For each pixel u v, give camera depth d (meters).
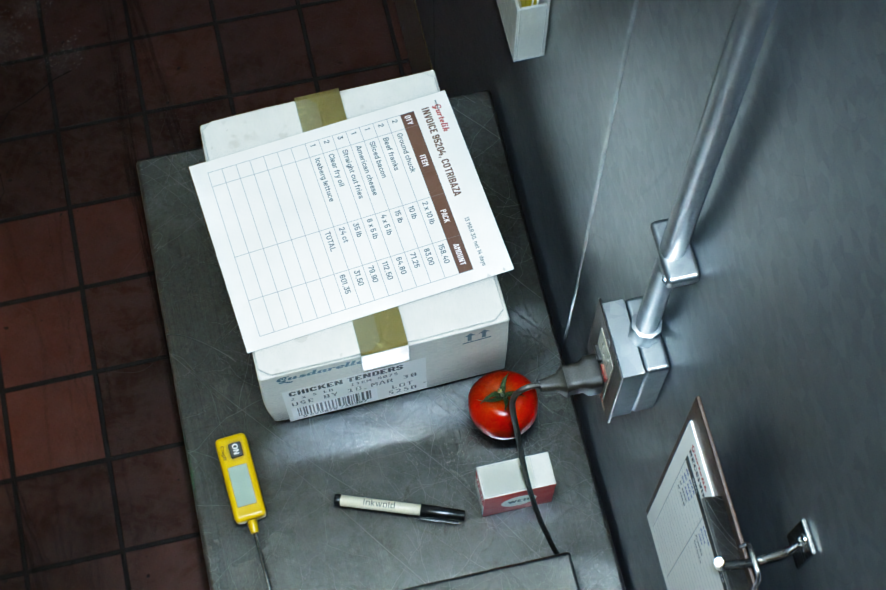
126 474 2.549
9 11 2.870
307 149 1.626
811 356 0.855
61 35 2.851
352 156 1.623
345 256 1.582
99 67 2.826
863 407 0.788
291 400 1.608
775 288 0.894
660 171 1.111
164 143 2.769
